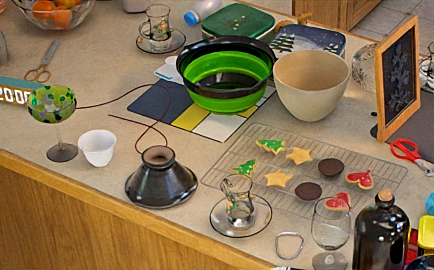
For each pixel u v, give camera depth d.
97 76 2.401
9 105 2.317
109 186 2.076
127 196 2.039
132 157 2.150
